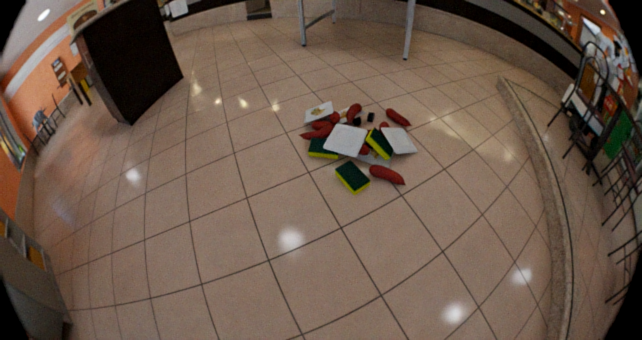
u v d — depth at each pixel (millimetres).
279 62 1759
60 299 353
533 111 1054
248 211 864
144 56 1290
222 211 867
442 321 526
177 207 883
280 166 1007
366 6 2532
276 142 1109
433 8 2159
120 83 1150
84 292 500
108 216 838
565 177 652
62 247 632
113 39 903
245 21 3294
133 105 1358
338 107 1269
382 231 779
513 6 1419
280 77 1565
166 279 659
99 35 750
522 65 1998
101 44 810
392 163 981
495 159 955
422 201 844
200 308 599
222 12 3261
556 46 1308
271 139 1126
